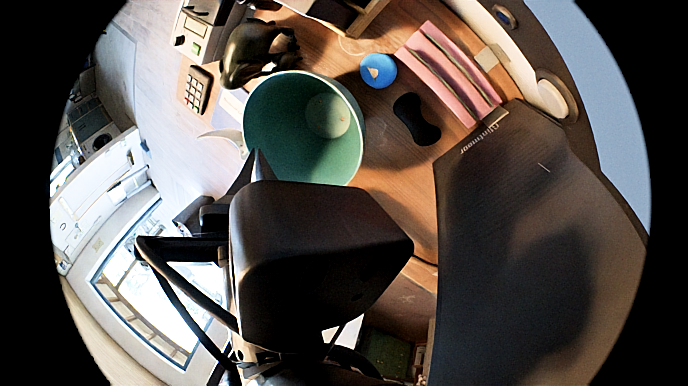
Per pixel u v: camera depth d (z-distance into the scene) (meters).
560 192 0.103
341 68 0.281
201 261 0.097
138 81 1.186
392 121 0.318
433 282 0.580
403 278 1.941
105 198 1.530
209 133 0.278
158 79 1.142
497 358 0.079
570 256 0.075
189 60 0.310
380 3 0.180
